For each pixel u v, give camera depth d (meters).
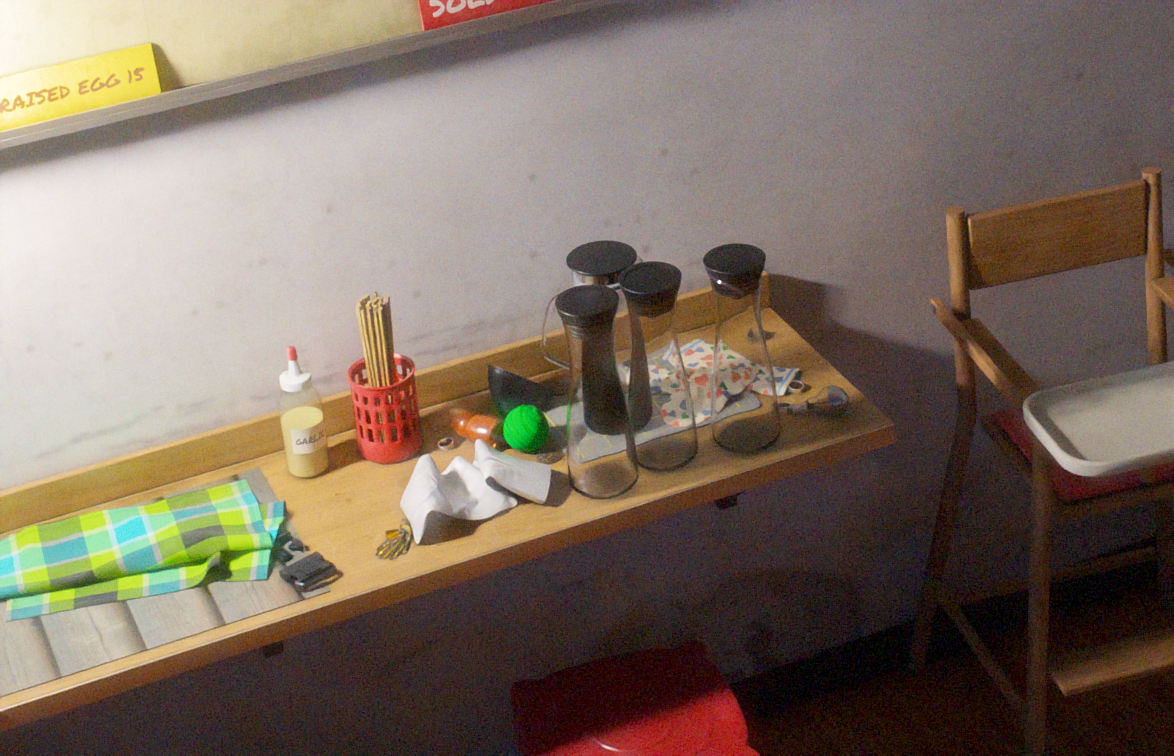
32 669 3.105
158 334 3.406
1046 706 4.075
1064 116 3.935
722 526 3.936
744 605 4.012
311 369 3.525
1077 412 3.530
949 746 4.001
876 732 4.046
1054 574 4.156
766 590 4.020
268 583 3.233
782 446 3.442
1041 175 3.958
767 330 3.740
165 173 3.326
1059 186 3.981
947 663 4.195
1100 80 3.940
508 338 3.645
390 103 3.430
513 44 3.478
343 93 3.395
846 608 4.105
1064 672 3.657
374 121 3.429
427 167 3.489
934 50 3.785
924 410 4.027
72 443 3.409
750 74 3.661
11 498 3.381
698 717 3.389
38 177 3.254
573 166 3.589
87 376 3.383
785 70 3.684
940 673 4.172
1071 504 3.644
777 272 3.808
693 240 3.722
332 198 3.444
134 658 3.112
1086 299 4.088
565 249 3.633
